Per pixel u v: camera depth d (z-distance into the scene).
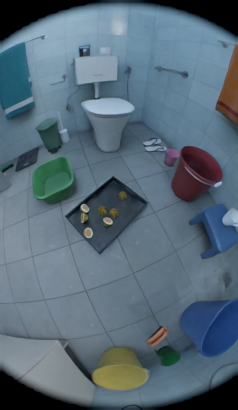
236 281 0.592
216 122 0.612
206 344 0.272
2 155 0.976
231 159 0.637
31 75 0.477
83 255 0.701
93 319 0.513
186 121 0.875
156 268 0.681
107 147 1.069
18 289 0.527
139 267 0.684
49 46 0.285
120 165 1.053
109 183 0.936
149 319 0.524
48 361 0.162
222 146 0.667
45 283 0.588
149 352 0.391
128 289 0.619
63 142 1.203
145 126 1.445
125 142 1.225
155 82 0.896
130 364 0.240
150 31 0.327
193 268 0.675
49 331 0.421
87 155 1.106
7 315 0.389
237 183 0.654
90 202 0.856
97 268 0.670
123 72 0.823
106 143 1.024
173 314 0.532
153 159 1.115
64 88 0.781
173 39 0.310
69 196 0.888
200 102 0.633
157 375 0.207
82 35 0.297
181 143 1.069
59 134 1.069
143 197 0.910
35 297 0.528
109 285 0.626
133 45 0.515
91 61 0.546
